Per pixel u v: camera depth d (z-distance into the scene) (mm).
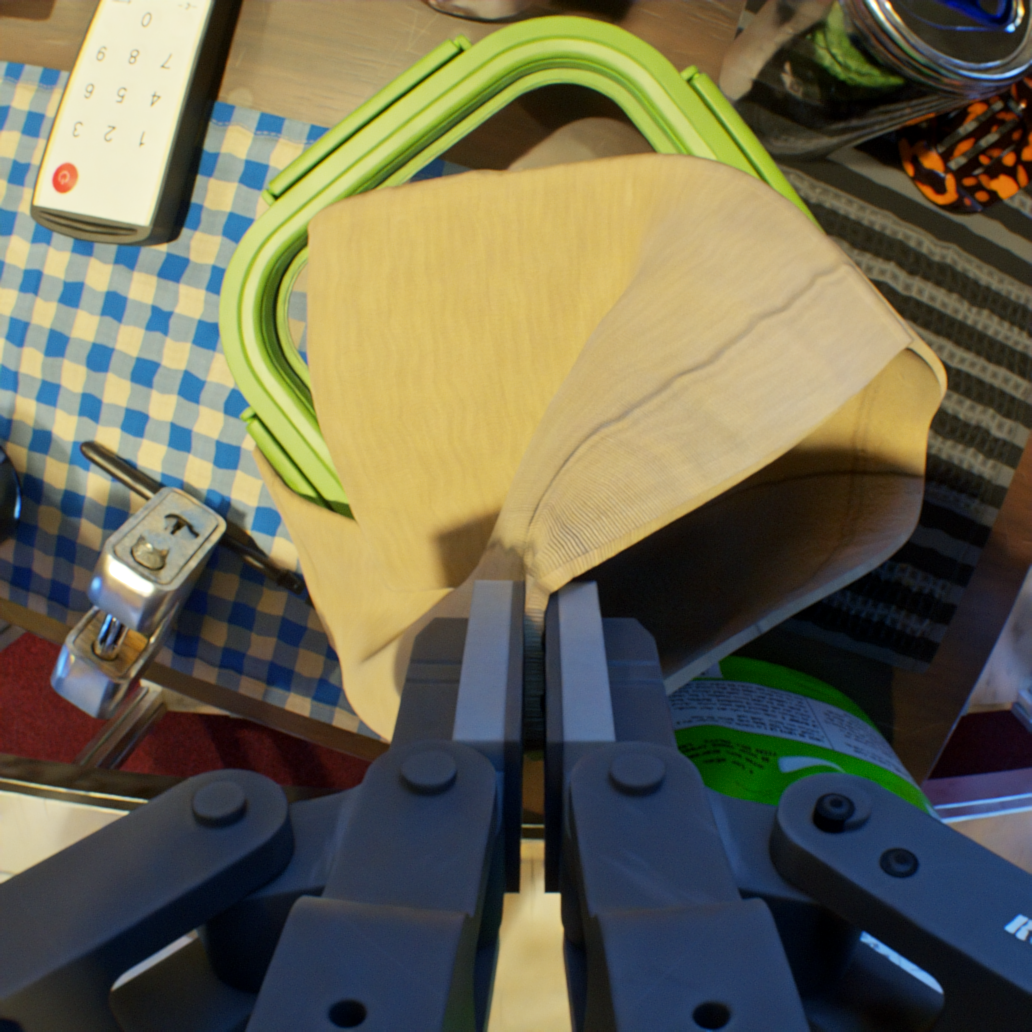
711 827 72
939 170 300
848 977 76
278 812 74
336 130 241
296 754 1423
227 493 352
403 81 236
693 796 76
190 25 285
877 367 149
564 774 87
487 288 194
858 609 357
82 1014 57
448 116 241
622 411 135
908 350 191
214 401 340
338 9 304
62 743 1442
